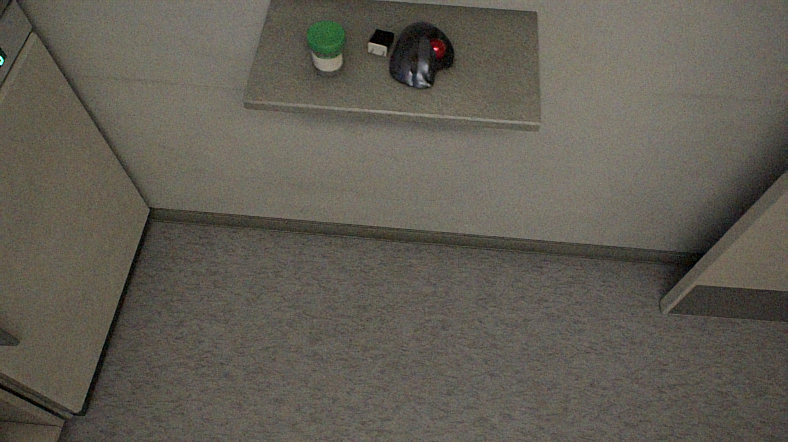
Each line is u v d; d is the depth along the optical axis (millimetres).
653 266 1833
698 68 1183
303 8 1092
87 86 1389
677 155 1413
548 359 1686
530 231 1765
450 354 1690
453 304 1764
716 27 1097
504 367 1674
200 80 1337
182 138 1527
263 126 1456
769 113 1270
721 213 1600
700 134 1344
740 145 1364
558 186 1560
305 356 1682
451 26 1074
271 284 1787
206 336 1707
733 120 1297
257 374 1655
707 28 1100
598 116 1323
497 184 1576
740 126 1311
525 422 1602
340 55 982
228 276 1798
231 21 1185
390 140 1459
